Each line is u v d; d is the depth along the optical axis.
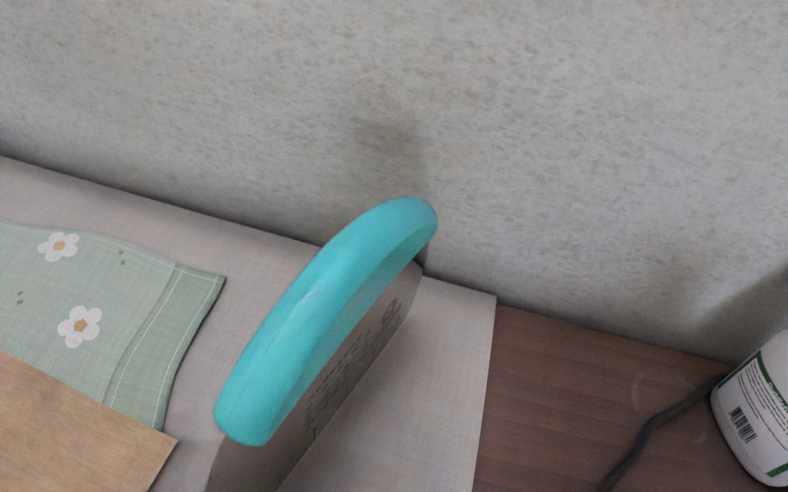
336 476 0.256
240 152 0.363
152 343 0.301
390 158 0.330
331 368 0.230
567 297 0.371
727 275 0.313
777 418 0.260
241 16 0.288
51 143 0.419
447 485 0.260
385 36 0.274
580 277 0.354
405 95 0.296
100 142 0.399
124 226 0.378
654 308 0.353
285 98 0.320
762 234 0.284
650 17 0.225
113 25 0.315
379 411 0.288
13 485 0.220
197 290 0.337
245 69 0.313
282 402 0.157
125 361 0.289
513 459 0.283
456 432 0.284
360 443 0.272
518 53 0.259
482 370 0.321
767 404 0.267
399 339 0.329
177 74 0.330
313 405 0.231
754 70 0.224
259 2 0.278
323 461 0.261
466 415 0.294
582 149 0.286
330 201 0.372
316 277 0.167
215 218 0.403
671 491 0.272
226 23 0.293
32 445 0.237
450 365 0.318
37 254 0.342
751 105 0.236
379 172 0.341
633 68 0.244
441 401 0.297
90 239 0.360
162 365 0.290
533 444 0.292
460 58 0.270
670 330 0.364
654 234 0.310
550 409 0.312
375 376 0.306
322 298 0.164
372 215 0.194
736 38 0.217
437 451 0.273
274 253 0.377
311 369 0.168
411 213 0.210
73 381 0.273
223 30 0.297
